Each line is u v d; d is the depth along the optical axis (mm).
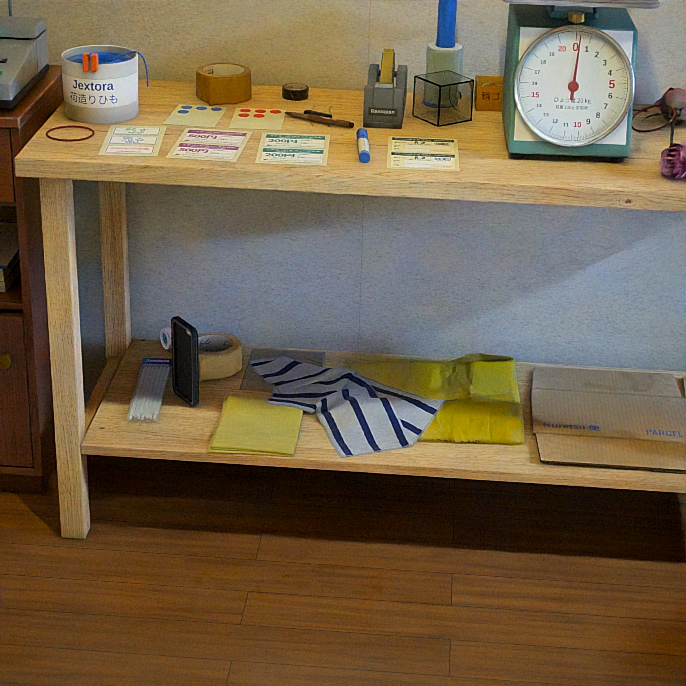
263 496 3030
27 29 2794
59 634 2605
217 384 3015
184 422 2870
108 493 3024
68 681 2492
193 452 2771
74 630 2617
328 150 2602
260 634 2621
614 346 3141
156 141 2617
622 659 2584
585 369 3096
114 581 2752
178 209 3089
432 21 2884
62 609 2671
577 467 2757
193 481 3075
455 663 2562
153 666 2533
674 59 2877
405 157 2575
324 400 2914
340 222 3073
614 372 3087
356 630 2638
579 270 3075
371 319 3159
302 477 3100
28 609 2668
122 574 2772
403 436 2816
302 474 3111
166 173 2512
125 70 2677
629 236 3036
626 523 2975
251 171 2499
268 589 2742
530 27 2537
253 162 2534
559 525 2962
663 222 3017
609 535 2934
